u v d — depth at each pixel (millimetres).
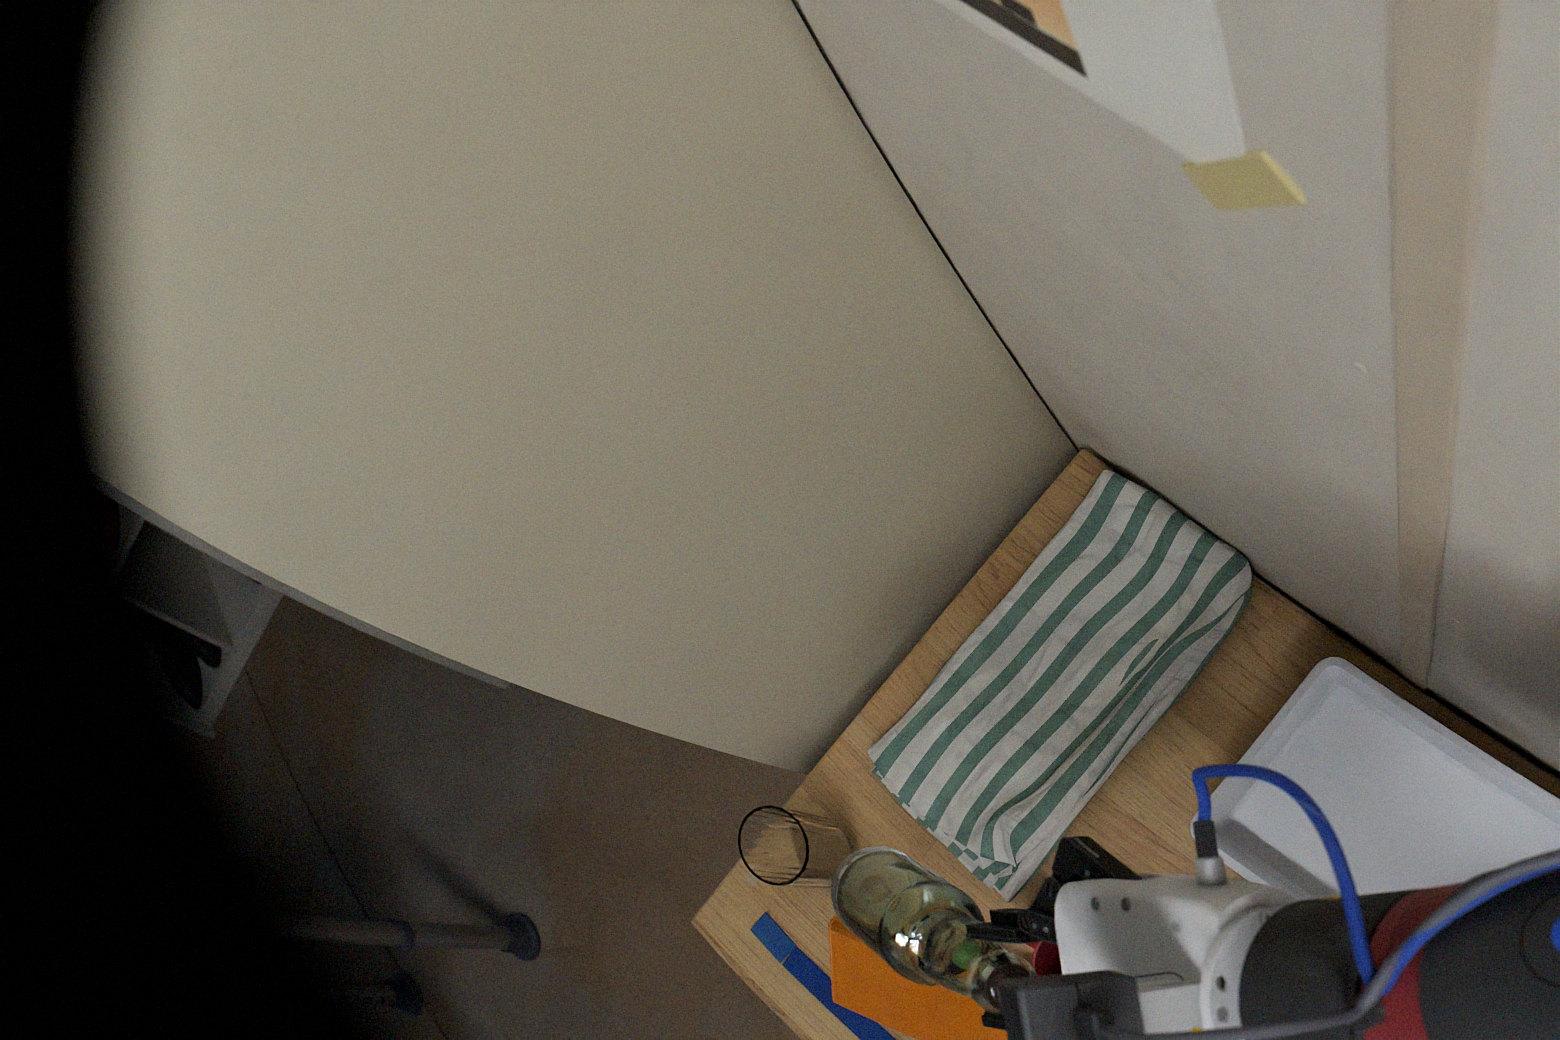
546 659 555
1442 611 636
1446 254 296
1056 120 414
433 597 454
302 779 1402
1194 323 497
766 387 650
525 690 1577
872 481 799
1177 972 369
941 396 827
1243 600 913
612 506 566
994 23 376
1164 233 432
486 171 405
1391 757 864
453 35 360
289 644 1547
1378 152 286
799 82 560
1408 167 274
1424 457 430
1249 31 279
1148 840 832
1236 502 759
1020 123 443
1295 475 595
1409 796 848
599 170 466
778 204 589
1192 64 307
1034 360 844
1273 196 338
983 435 906
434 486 436
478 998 1257
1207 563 907
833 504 768
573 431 517
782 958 756
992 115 459
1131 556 933
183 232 262
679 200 522
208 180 268
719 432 628
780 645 784
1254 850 826
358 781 1429
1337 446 504
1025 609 897
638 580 611
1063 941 408
